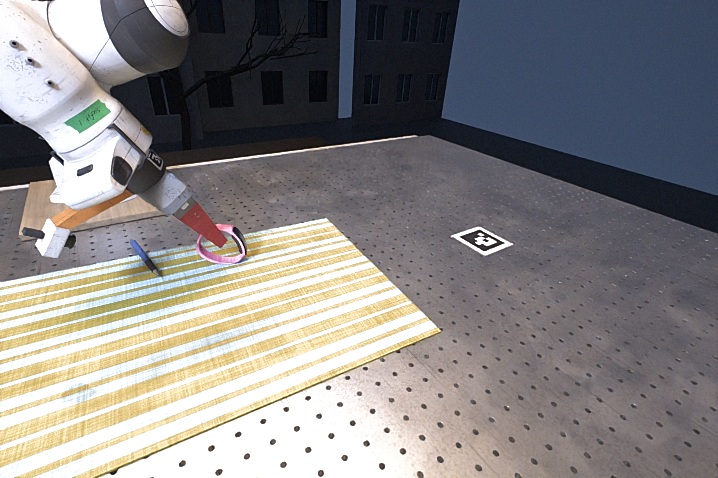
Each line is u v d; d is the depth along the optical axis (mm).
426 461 348
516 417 394
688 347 501
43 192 776
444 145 1337
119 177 402
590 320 539
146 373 413
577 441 374
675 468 357
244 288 553
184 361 430
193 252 631
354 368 437
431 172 1070
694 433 390
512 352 474
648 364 470
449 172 1079
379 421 381
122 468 329
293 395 402
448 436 371
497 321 524
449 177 1041
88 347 441
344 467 339
